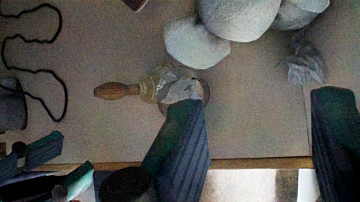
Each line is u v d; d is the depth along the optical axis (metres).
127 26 0.703
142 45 0.675
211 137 0.574
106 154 0.769
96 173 1.934
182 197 0.098
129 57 0.703
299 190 1.234
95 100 0.788
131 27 0.695
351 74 0.427
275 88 0.495
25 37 1.004
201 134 0.122
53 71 0.907
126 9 0.702
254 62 0.515
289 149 0.485
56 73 0.897
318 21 0.451
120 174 0.092
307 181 1.213
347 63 0.430
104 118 0.768
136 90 0.574
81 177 0.347
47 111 0.925
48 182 1.433
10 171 0.339
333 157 0.083
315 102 0.108
